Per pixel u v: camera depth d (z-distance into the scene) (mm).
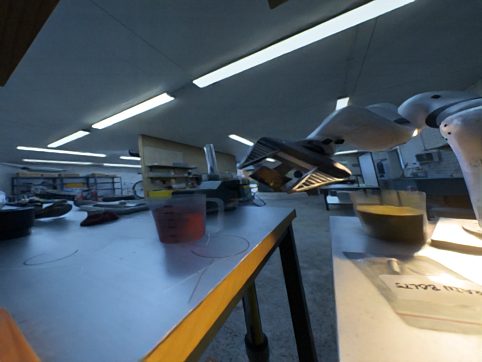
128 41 1023
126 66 1234
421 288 140
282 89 1664
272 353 603
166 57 1168
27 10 233
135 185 3215
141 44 1049
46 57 1113
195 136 3172
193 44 1070
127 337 103
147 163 2841
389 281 151
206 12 873
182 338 114
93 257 224
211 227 343
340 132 288
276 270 1149
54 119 2090
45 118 2047
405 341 103
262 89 1645
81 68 1231
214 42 1063
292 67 1341
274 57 1221
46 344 101
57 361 90
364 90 1769
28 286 163
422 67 1429
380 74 1498
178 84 1490
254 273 250
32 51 1059
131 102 1766
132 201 891
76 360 90
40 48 1040
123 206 628
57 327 113
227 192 630
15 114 1902
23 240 320
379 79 1577
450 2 887
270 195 6541
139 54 1128
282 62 1278
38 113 1907
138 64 1220
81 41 1006
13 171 4978
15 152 3698
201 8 852
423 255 208
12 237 334
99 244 275
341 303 137
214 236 285
